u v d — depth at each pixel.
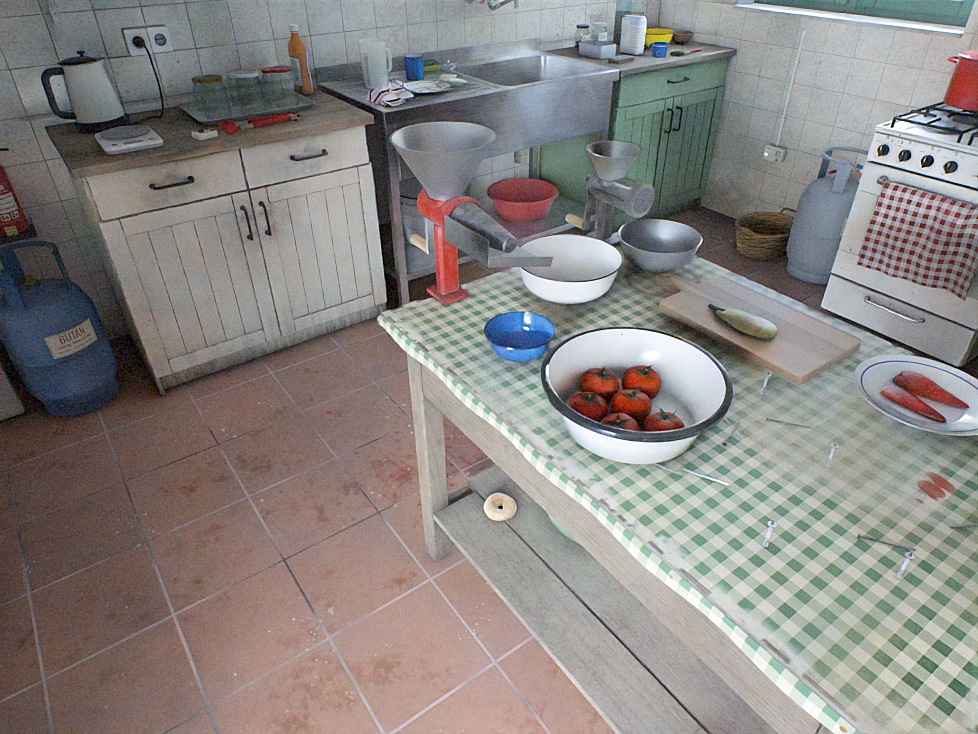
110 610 1.746
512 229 3.248
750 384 1.267
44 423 2.377
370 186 2.585
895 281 2.610
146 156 2.064
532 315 1.376
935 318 2.536
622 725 1.296
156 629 1.699
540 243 1.591
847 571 0.915
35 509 2.040
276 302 2.579
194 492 2.093
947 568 0.917
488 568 1.603
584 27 3.368
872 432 1.151
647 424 1.105
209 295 2.416
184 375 2.558
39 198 2.444
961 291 2.375
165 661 1.627
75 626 1.708
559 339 1.403
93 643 1.669
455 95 2.656
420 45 3.033
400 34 2.954
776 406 1.212
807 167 3.377
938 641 0.828
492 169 3.598
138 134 2.149
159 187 2.109
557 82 2.831
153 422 2.377
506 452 1.280
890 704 0.764
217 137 2.220
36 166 2.394
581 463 1.094
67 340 2.249
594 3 3.489
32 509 2.040
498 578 1.579
